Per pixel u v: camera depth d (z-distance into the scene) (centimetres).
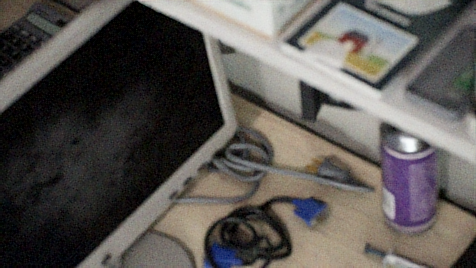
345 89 114.7
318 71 116.2
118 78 137.9
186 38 144.5
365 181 162.2
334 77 115.5
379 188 161.2
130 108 141.2
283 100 172.0
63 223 139.3
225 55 174.4
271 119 171.1
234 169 164.8
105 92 137.1
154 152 147.3
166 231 160.1
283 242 154.4
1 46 183.9
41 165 133.2
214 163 166.8
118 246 147.8
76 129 135.4
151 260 155.4
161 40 141.3
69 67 131.4
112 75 137.0
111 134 140.1
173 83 145.6
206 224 160.2
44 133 132.0
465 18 118.8
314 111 140.4
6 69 181.0
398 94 113.2
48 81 129.8
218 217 160.7
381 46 115.7
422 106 111.1
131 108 141.4
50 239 138.6
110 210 144.8
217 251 155.3
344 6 119.8
